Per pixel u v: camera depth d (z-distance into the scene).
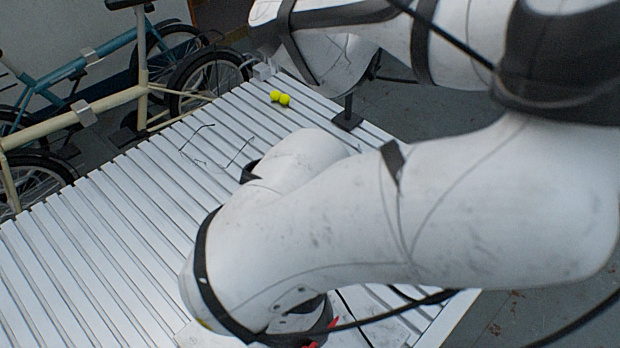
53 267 0.825
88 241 0.863
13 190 1.624
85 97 2.435
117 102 1.784
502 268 0.249
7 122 1.883
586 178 0.230
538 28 0.222
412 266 0.288
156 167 1.013
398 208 0.285
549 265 0.235
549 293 1.668
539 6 0.225
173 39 2.647
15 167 1.637
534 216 0.229
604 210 0.229
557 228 0.225
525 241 0.234
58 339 0.730
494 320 1.603
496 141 0.260
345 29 0.446
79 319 0.765
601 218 0.228
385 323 0.714
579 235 0.225
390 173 0.296
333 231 0.322
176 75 1.950
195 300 0.369
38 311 0.765
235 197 0.426
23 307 0.784
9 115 1.868
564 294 1.663
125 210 0.914
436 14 0.382
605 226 0.229
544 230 0.228
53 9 2.082
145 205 0.921
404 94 2.535
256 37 0.532
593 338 1.547
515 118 0.261
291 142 0.468
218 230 0.390
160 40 2.149
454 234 0.256
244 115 1.114
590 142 0.230
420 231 0.271
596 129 0.226
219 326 0.371
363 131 1.058
